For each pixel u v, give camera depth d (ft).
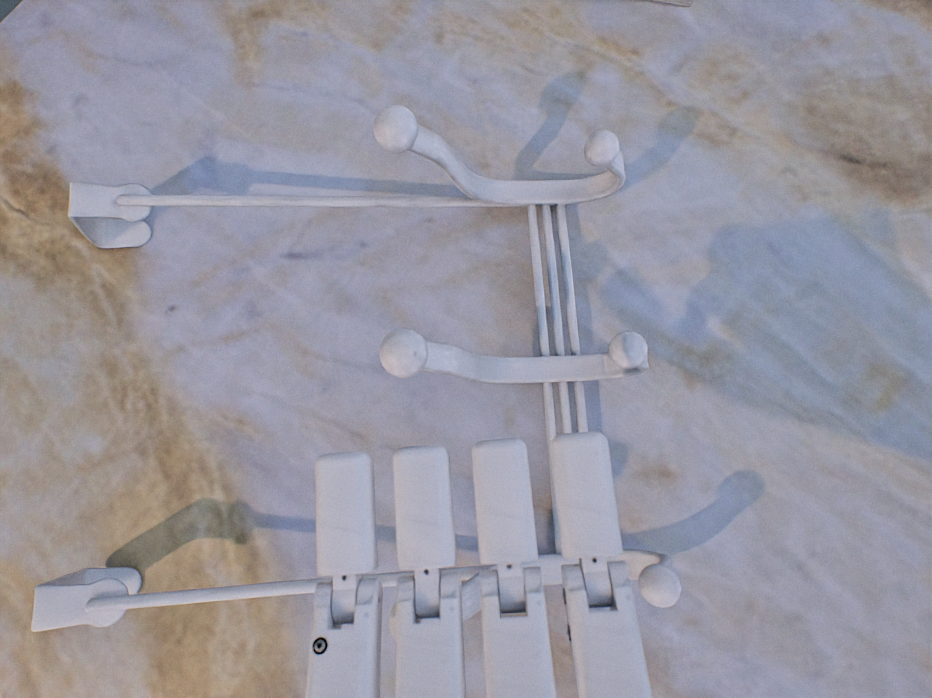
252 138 1.167
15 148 1.207
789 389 0.995
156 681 0.996
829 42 1.102
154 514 1.047
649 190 1.079
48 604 0.863
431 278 1.084
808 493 0.963
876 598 0.928
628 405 1.012
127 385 1.095
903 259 1.019
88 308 1.130
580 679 0.426
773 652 0.926
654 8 1.145
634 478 0.990
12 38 1.256
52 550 1.051
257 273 1.114
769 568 0.948
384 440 1.037
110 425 1.084
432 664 0.436
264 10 1.218
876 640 0.918
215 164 1.164
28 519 1.065
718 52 1.117
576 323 1.015
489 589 0.465
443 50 1.167
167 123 1.189
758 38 1.115
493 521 0.472
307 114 1.167
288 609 0.999
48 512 1.064
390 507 1.015
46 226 1.169
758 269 1.036
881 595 0.928
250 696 0.979
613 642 0.432
